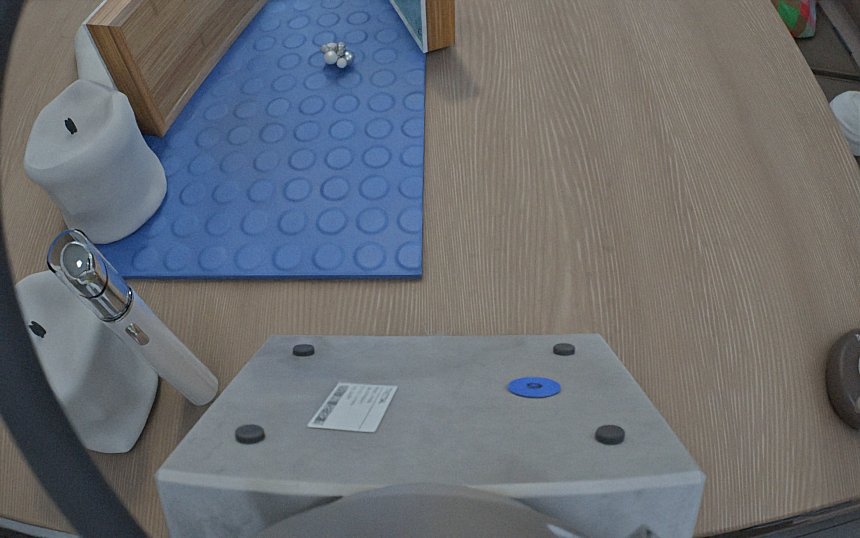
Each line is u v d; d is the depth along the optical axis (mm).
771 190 348
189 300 323
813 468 263
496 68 401
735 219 338
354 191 349
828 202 343
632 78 395
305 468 106
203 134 376
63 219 354
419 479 103
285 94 390
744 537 719
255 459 109
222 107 387
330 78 395
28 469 274
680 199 346
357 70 398
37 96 418
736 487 263
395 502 79
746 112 381
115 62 318
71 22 466
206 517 102
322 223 339
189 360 263
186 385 268
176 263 330
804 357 294
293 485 101
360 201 345
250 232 338
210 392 288
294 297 322
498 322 312
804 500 255
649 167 358
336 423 125
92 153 283
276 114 381
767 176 354
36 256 341
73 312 240
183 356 256
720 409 284
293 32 421
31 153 283
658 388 291
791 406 281
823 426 274
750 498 260
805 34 838
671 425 282
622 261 327
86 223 320
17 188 370
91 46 409
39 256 341
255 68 404
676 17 431
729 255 326
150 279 330
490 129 374
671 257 327
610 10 433
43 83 425
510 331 310
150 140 377
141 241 338
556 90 390
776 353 296
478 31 420
